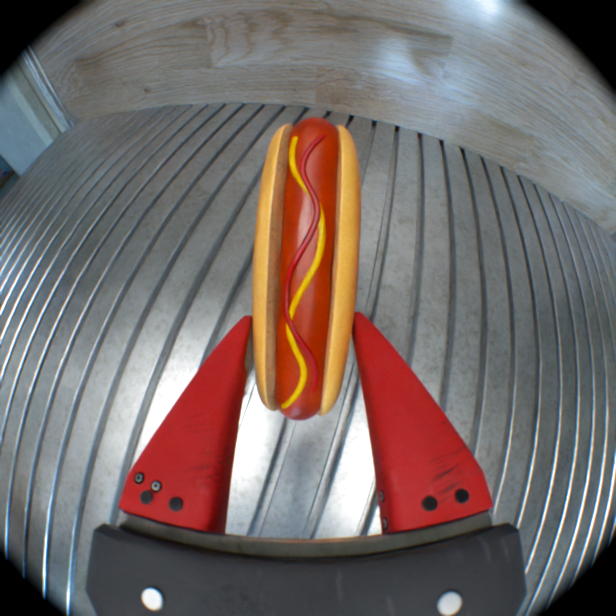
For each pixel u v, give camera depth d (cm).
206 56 30.2
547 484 16.1
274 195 10.0
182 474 6.2
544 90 18.6
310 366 10.8
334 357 10.7
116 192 29.8
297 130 9.6
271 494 18.0
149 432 18.5
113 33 23.1
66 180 32.7
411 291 23.7
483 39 17.1
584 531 12.1
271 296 10.9
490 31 15.6
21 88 47.5
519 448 17.6
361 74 29.5
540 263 25.8
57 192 31.5
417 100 30.6
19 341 20.9
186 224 26.7
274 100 37.8
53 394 19.3
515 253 26.1
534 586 10.7
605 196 25.3
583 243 28.3
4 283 24.4
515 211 29.9
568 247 28.0
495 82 22.0
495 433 18.4
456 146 35.0
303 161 9.5
